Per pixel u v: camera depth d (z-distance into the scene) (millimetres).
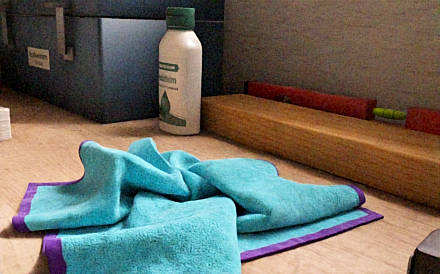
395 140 403
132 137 531
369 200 363
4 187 364
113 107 594
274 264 261
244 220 286
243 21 788
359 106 531
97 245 229
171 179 311
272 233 294
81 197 318
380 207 350
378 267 262
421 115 479
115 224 300
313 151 436
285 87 615
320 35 673
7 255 261
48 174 397
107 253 231
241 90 816
